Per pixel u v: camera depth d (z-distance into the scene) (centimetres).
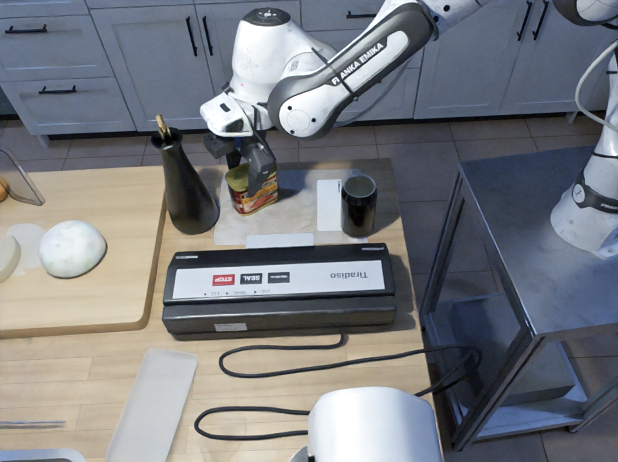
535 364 151.3
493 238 108.9
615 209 97.4
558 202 114.3
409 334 85.7
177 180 89.7
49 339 87.1
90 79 217.4
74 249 87.9
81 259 88.5
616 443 161.1
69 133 240.4
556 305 98.8
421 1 64.0
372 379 81.2
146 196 102.0
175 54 210.2
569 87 230.0
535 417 151.9
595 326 96.3
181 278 83.9
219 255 88.2
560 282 101.8
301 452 52.4
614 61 88.7
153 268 92.8
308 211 102.5
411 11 63.6
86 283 89.9
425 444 53.5
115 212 99.7
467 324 159.7
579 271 103.3
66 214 99.7
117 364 84.0
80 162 245.0
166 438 76.6
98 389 81.6
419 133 250.2
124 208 100.2
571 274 102.9
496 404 126.5
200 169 110.6
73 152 249.4
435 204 222.5
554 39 210.6
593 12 60.4
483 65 219.3
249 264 85.3
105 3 191.5
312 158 241.9
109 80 218.1
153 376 82.6
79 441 76.8
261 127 84.8
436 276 156.5
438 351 166.6
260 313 80.1
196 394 80.6
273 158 86.5
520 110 238.5
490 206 114.2
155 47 207.4
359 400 53.3
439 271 154.4
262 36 73.8
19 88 219.9
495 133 248.5
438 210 220.4
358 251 87.3
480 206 114.3
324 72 68.6
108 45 205.2
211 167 110.9
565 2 60.7
